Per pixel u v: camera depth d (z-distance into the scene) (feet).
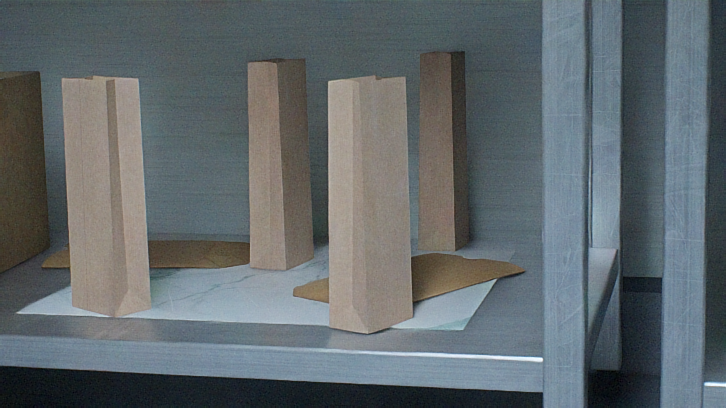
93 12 6.966
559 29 4.335
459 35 6.573
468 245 6.321
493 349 4.635
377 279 4.857
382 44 6.663
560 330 4.485
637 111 6.444
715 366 4.619
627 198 6.517
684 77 4.305
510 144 6.601
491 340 4.745
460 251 6.172
